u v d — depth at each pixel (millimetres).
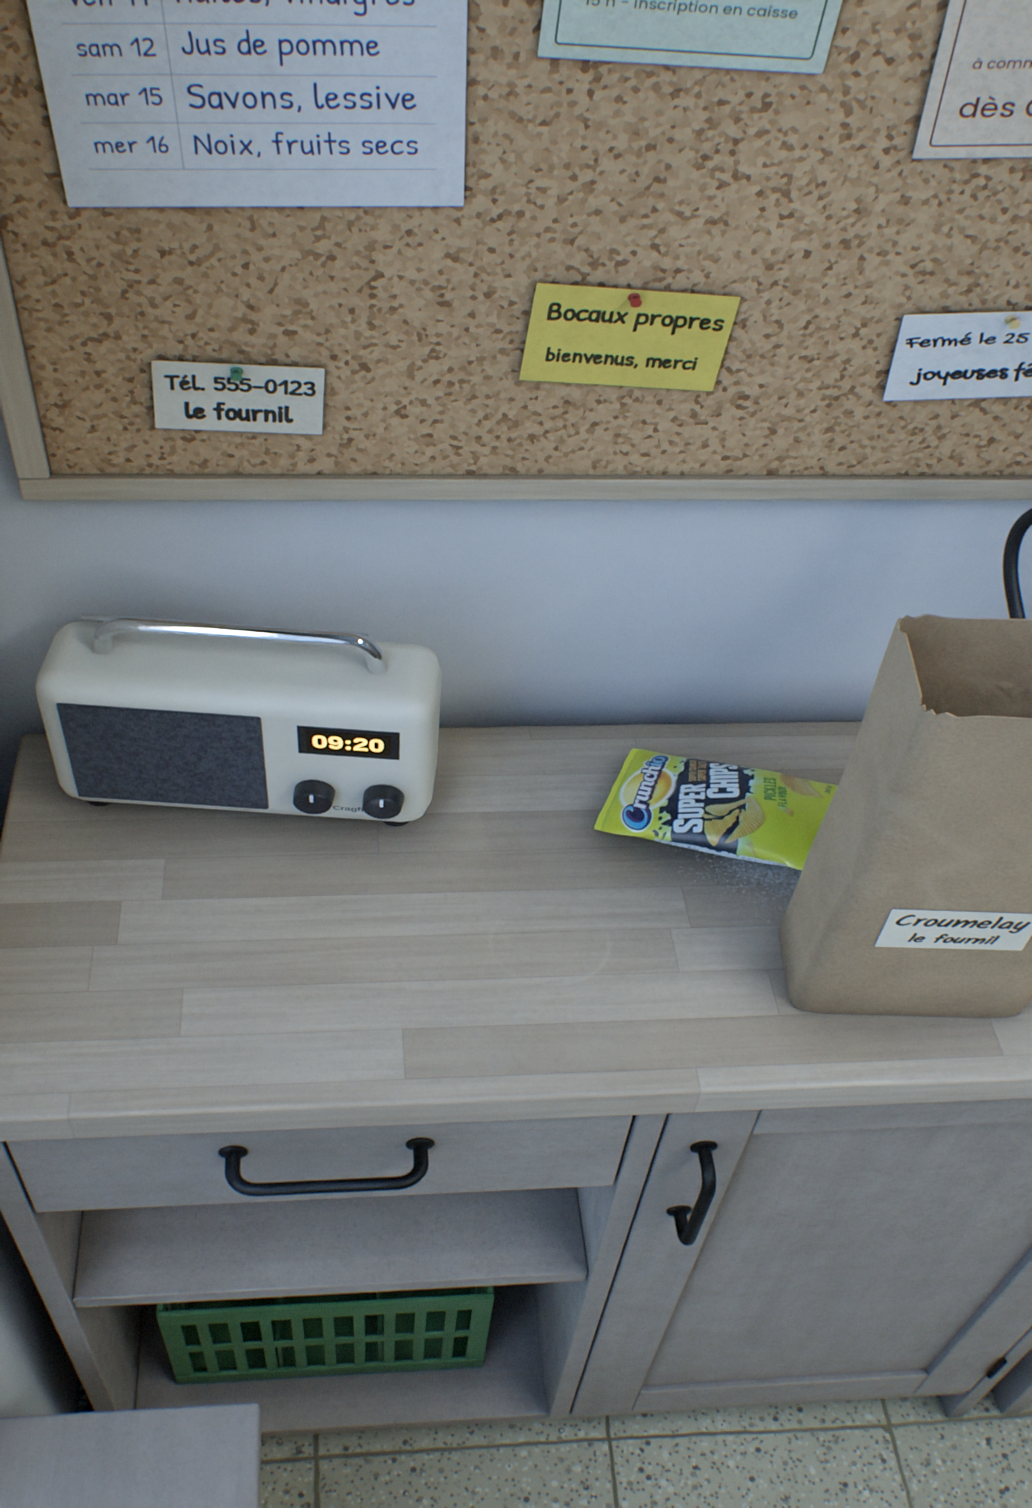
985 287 960
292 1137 1040
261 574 1119
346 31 802
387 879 1117
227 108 829
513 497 1057
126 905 1086
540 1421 1688
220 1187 1093
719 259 929
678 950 1086
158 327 935
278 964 1056
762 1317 1426
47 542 1079
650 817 1137
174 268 905
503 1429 1680
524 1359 1641
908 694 843
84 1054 995
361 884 1112
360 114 838
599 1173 1125
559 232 906
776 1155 1144
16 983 1032
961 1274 1377
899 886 929
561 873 1132
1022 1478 1675
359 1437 1664
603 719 1277
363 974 1054
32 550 1083
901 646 859
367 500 1072
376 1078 995
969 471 1078
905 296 960
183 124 834
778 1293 1378
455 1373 1625
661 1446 1677
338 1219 1313
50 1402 1470
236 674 1049
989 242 935
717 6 807
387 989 1046
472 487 1047
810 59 832
